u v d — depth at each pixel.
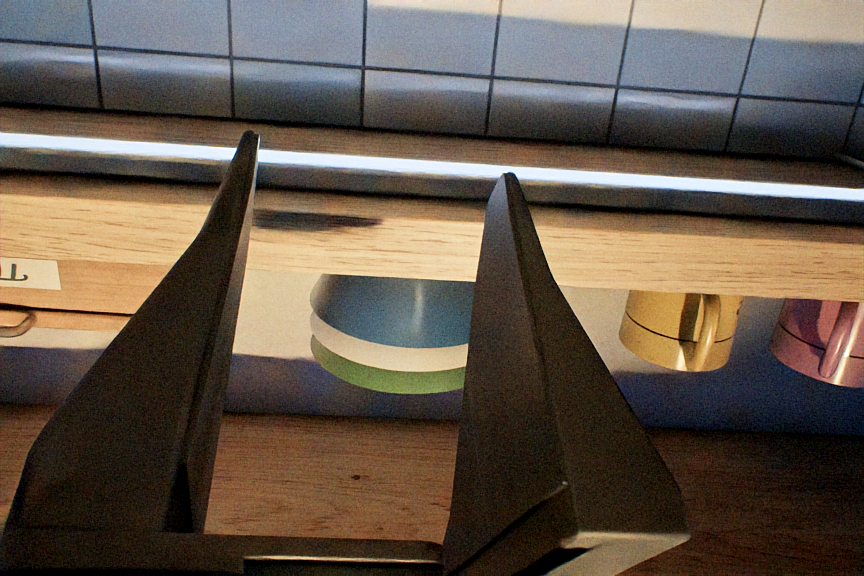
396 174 0.392
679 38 0.537
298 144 0.495
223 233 0.123
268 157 0.394
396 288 0.440
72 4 0.507
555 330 0.130
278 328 0.636
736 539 0.564
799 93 0.559
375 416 0.681
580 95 0.552
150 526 0.094
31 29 0.513
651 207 0.407
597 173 0.420
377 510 0.562
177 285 0.115
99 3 0.508
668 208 0.408
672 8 0.528
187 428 0.103
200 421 0.109
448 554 0.169
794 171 0.542
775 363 0.677
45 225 0.358
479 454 0.152
